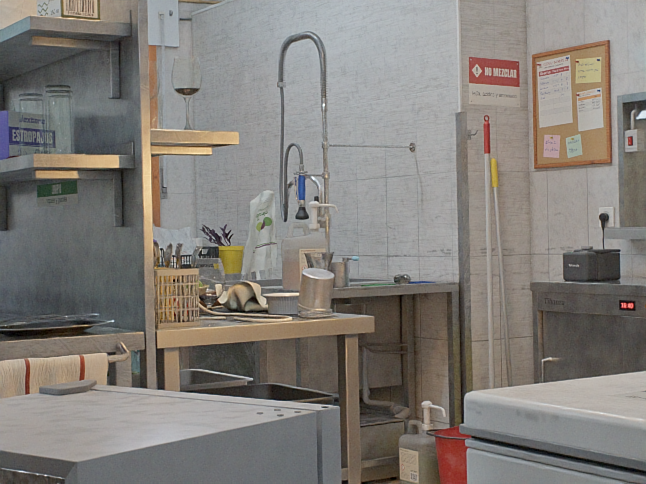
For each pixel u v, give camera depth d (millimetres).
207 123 7418
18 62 3178
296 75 6528
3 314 3460
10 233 3530
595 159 5217
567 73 5346
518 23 5550
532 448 1657
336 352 5508
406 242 5727
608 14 5147
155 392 1788
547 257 5497
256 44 6885
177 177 7515
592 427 1543
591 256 4714
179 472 1369
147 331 2731
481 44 5432
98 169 2896
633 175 5119
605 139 5165
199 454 1395
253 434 1470
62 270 3179
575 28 5314
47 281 3277
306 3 6425
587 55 5243
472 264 5399
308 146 6442
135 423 1496
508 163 5514
